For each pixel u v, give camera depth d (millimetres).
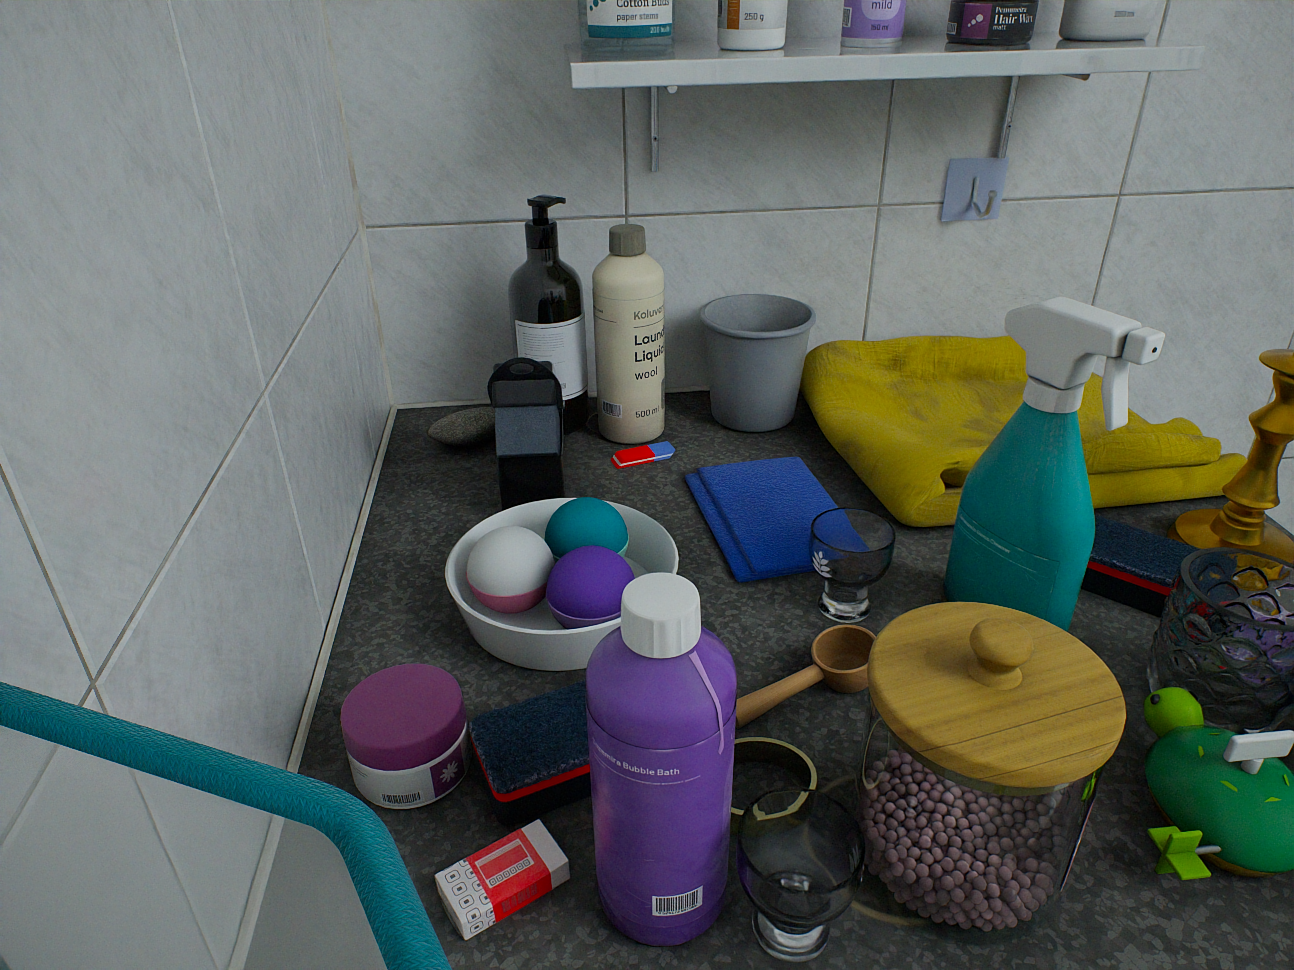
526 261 827
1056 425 551
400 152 834
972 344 935
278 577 550
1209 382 1057
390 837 149
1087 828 496
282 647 548
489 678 603
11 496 292
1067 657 429
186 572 418
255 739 492
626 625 369
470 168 848
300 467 612
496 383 715
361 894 141
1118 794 515
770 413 881
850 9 735
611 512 665
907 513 730
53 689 306
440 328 923
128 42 396
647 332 823
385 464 854
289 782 154
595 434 900
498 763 501
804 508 756
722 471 811
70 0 348
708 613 659
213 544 452
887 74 702
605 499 795
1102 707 402
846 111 859
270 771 155
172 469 411
